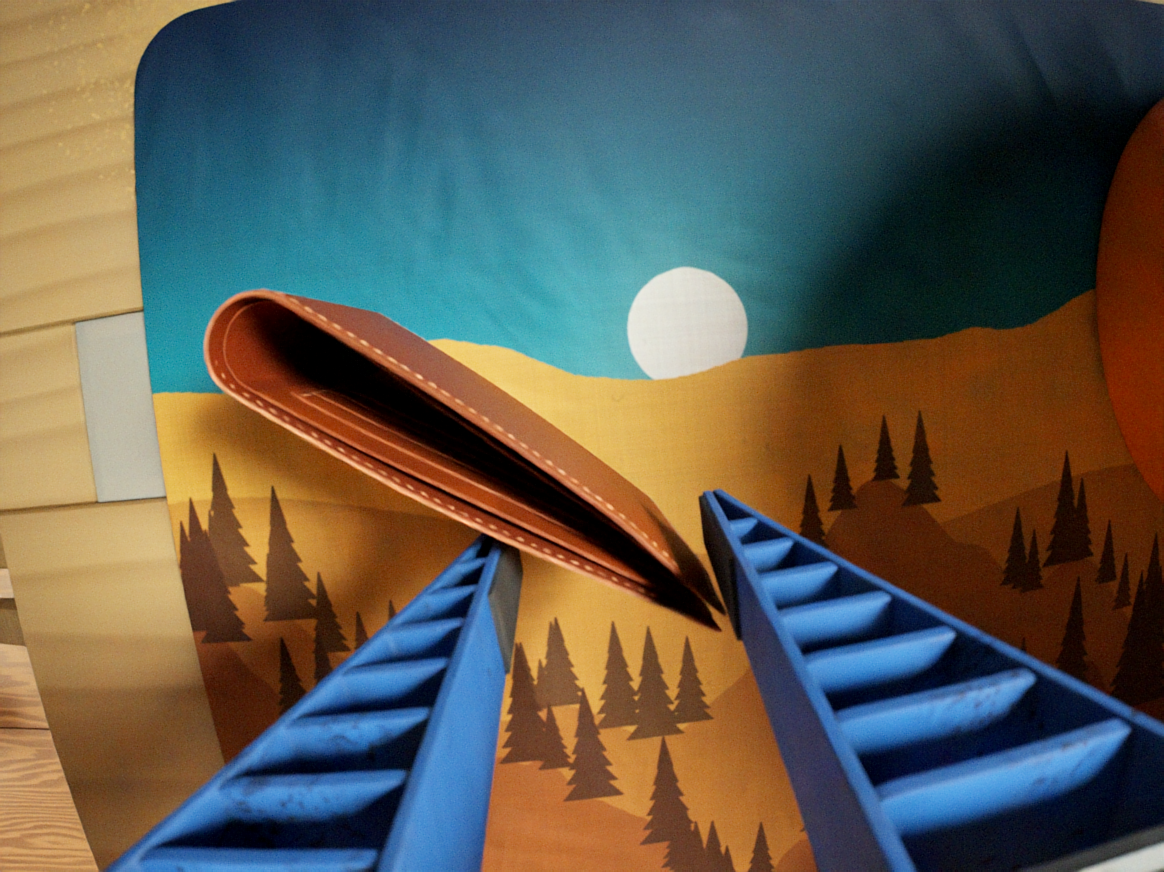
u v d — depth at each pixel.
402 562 0.227
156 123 0.205
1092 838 0.064
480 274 0.219
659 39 0.213
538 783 0.239
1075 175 0.227
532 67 0.212
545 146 0.215
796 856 0.250
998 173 0.225
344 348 0.218
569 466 0.150
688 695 0.239
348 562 0.226
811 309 0.226
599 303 0.222
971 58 0.220
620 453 0.228
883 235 0.225
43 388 0.215
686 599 0.143
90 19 0.201
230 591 0.225
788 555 0.126
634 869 0.246
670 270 0.222
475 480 0.151
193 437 0.218
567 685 0.236
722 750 0.242
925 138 0.222
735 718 0.241
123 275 0.213
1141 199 0.200
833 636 0.101
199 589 0.224
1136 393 0.213
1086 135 0.225
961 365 0.232
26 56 0.201
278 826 0.078
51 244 0.210
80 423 0.218
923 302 0.229
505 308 0.220
